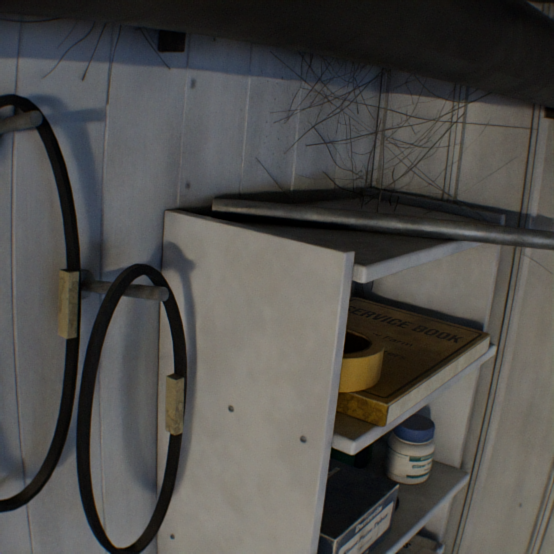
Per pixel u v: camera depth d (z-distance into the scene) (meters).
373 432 0.666
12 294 0.589
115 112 0.635
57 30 0.558
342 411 0.695
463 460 1.036
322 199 0.956
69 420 0.617
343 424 0.672
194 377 0.727
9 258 0.577
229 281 0.676
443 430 1.013
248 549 0.725
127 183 0.669
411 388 0.708
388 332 0.872
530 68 0.516
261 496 0.698
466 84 0.502
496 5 0.423
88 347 0.569
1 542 0.624
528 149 0.902
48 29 0.550
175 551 0.803
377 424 0.673
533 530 0.976
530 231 0.753
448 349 0.829
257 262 0.651
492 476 1.010
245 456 0.702
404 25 0.344
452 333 0.889
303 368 0.639
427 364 0.775
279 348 0.652
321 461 0.645
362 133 1.002
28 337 0.611
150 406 0.767
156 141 0.687
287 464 0.670
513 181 0.924
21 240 0.583
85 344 0.671
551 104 0.668
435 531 1.047
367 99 0.993
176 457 0.682
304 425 0.649
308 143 0.900
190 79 0.704
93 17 0.231
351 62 0.939
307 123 0.888
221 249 0.675
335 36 0.318
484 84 0.504
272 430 0.674
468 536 1.047
